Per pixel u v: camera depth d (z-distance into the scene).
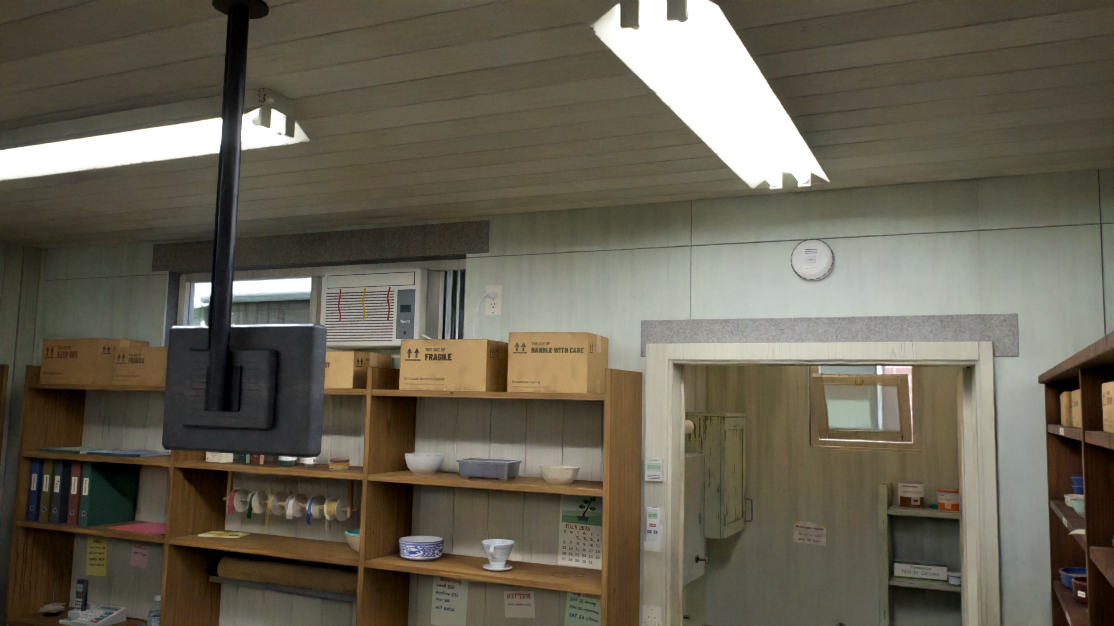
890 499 4.125
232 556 3.726
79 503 3.875
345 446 3.621
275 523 3.730
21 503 3.990
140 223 3.823
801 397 4.384
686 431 3.809
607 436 2.841
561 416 3.236
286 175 2.932
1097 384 1.686
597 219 3.296
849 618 4.189
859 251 2.895
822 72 1.927
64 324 4.456
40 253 4.541
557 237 3.357
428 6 1.647
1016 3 1.581
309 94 2.142
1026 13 1.620
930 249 2.806
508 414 3.326
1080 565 2.508
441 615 3.356
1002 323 2.696
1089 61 1.833
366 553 3.194
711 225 3.112
